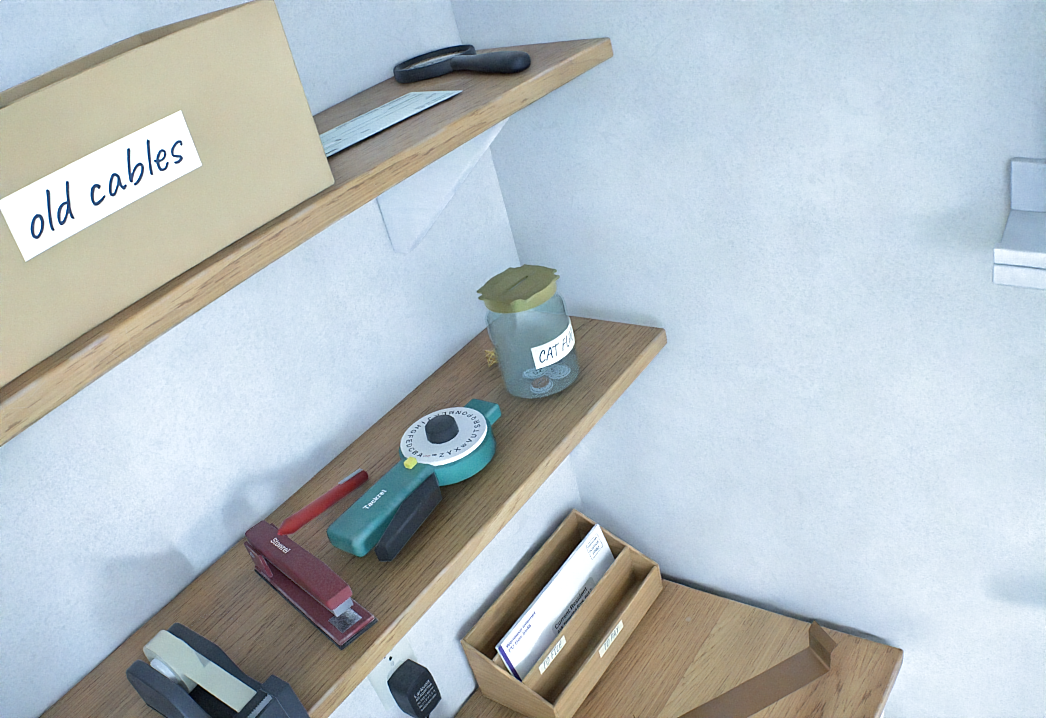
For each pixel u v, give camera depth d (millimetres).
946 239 731
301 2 766
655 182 895
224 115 494
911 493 904
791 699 990
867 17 668
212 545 775
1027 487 806
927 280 764
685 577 1228
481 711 1094
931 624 985
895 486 913
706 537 1153
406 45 879
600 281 1018
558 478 1220
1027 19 587
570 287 1053
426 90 758
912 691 1068
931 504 895
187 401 736
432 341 976
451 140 633
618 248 974
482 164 1001
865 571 1008
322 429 865
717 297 928
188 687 589
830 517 997
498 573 1138
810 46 713
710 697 1026
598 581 1187
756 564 1121
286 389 822
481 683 1095
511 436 835
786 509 1034
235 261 502
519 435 833
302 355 832
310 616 673
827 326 861
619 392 877
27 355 425
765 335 916
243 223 517
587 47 758
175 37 460
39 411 416
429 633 1041
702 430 1050
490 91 692
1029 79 611
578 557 1159
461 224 987
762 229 847
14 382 418
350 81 829
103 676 670
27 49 576
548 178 980
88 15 609
